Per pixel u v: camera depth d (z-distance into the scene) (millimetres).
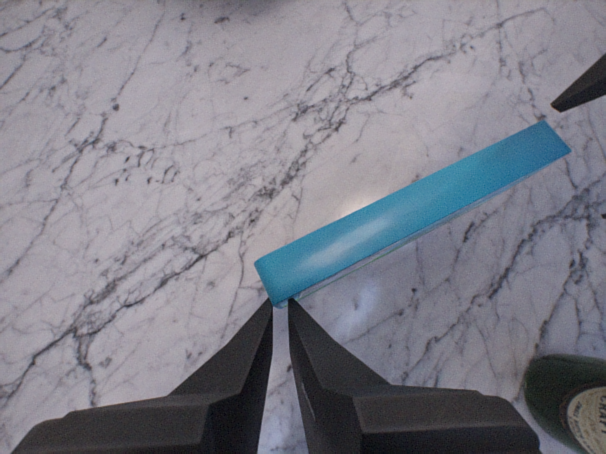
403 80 256
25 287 213
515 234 221
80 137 244
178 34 269
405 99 251
